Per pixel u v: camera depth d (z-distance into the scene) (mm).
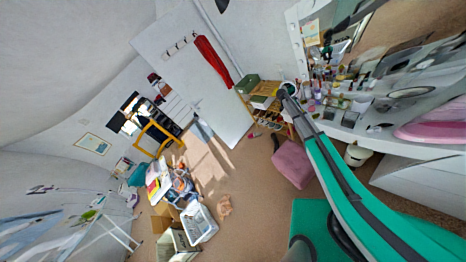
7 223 1687
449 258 205
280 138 1780
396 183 681
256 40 1064
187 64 1322
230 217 1465
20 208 1853
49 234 1769
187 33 1180
